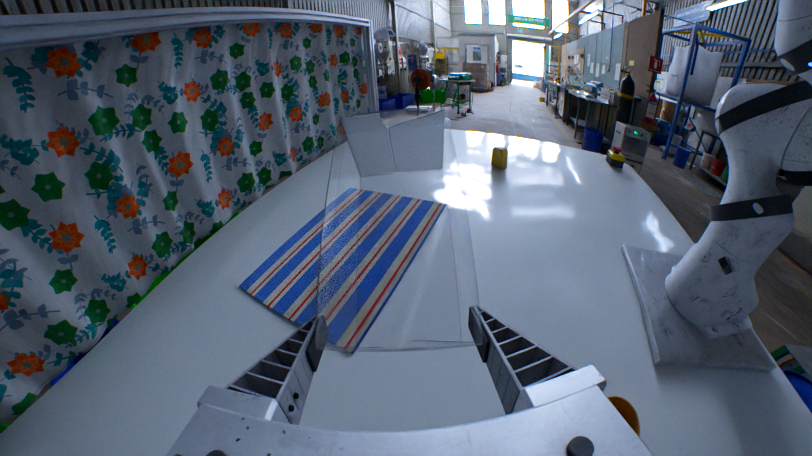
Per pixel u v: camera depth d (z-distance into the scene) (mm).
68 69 161
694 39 1802
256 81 619
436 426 230
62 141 188
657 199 607
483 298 389
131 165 332
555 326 324
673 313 263
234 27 471
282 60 689
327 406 253
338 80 983
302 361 94
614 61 2730
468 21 13071
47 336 169
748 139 139
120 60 242
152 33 276
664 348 222
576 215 556
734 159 167
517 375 77
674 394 174
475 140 1042
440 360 308
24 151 132
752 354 149
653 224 494
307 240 533
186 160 465
